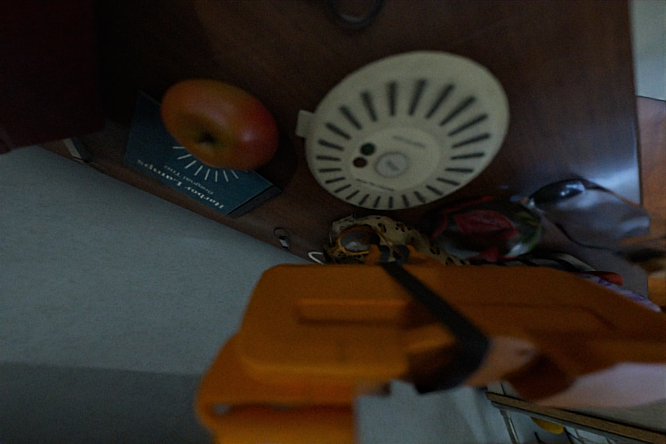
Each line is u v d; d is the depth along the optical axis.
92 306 0.201
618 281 0.204
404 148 0.115
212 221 0.332
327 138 0.120
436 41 0.098
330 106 0.106
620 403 0.074
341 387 0.066
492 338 0.063
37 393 0.160
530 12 0.086
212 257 0.301
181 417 0.201
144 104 0.146
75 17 0.098
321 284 0.105
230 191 0.222
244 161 0.124
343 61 0.111
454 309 0.075
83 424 0.165
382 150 0.118
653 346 0.062
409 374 0.081
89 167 0.236
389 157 0.119
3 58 0.092
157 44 0.119
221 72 0.126
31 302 0.180
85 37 0.108
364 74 0.093
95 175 0.260
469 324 0.067
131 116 0.167
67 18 0.096
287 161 0.181
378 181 0.140
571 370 0.062
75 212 0.230
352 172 0.137
